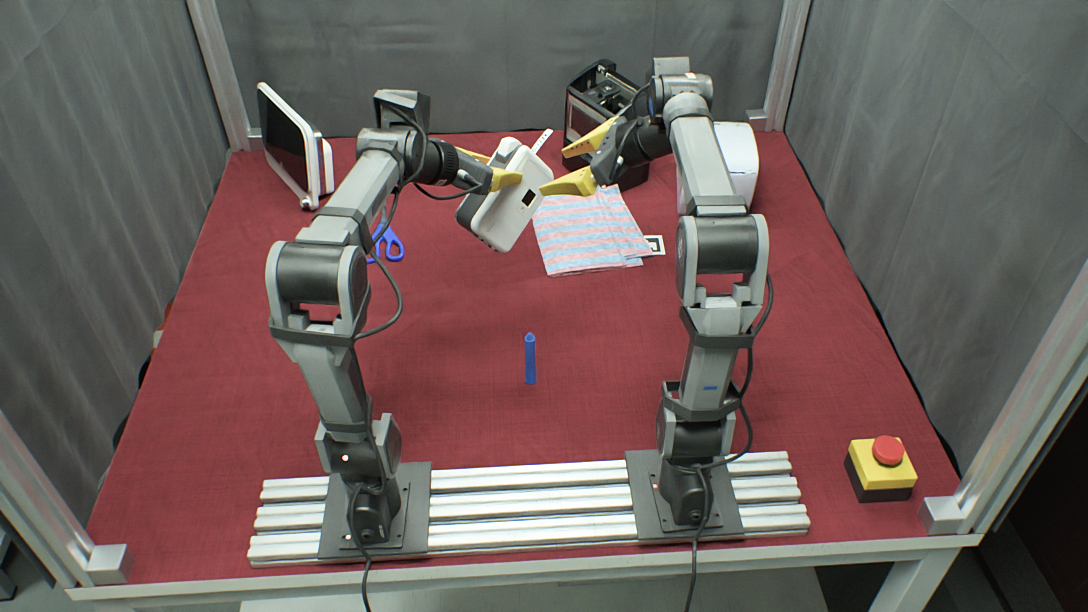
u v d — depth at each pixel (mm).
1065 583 1709
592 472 1152
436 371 1324
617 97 1616
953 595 1943
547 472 1150
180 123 1526
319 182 1623
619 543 1089
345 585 1113
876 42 1371
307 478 1140
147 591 1072
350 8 1638
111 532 1114
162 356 1350
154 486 1167
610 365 1332
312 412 1263
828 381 1305
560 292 1459
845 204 1533
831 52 1571
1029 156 992
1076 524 1654
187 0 1563
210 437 1229
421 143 1062
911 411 1261
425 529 1074
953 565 1999
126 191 1295
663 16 1688
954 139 1157
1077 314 864
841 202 1546
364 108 1787
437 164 1129
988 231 1083
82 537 1032
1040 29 957
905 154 1293
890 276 1372
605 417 1254
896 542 1109
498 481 1135
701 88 1019
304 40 1681
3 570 1998
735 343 863
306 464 1193
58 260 1083
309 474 1181
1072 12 904
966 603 1928
